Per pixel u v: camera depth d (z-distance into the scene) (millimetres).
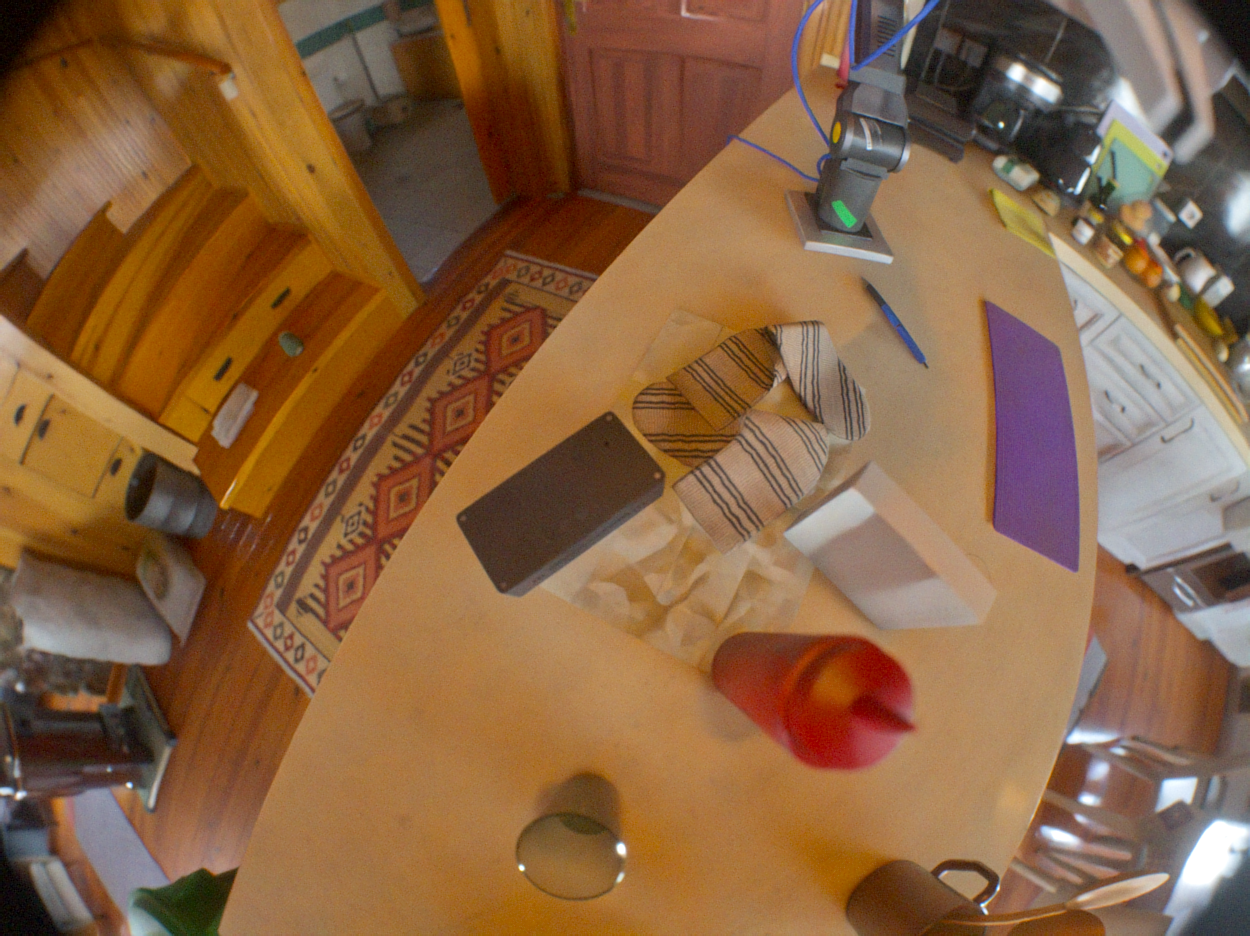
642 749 255
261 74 532
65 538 699
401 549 318
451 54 1099
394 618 296
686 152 1485
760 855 214
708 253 436
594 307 407
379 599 302
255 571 1199
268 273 1203
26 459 484
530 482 294
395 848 217
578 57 1222
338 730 257
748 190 491
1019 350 376
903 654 267
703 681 273
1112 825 339
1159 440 583
